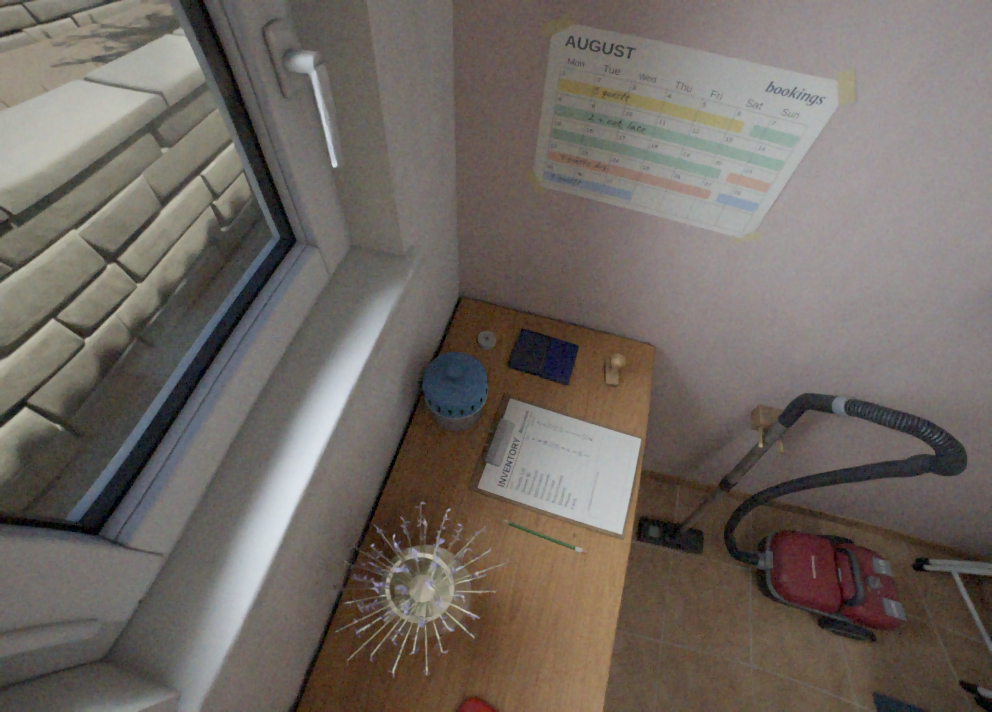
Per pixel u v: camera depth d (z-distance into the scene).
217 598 0.420
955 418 0.975
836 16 0.480
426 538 0.814
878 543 1.622
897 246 0.680
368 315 0.635
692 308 0.956
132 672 0.382
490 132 0.759
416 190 0.676
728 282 0.865
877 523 1.578
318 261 0.581
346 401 0.561
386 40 0.454
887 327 0.820
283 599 0.543
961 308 0.737
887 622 1.292
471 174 0.845
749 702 1.330
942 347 0.818
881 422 0.752
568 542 0.816
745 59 0.542
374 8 0.411
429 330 0.965
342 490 0.679
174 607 0.412
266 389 0.563
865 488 1.379
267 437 0.526
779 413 1.145
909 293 0.743
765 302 0.874
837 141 0.585
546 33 0.594
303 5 0.413
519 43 0.618
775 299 0.859
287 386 0.567
